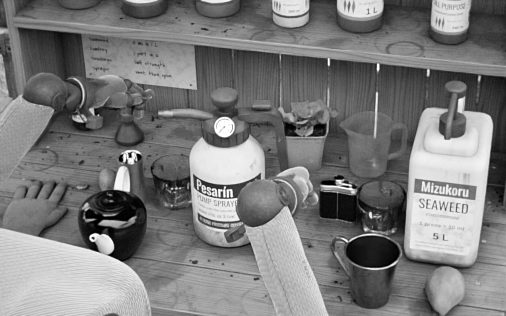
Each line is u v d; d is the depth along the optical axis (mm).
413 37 2069
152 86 2440
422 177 1895
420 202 1923
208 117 1973
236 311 1914
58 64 2430
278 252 1523
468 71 1994
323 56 2053
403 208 2149
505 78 2210
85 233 1985
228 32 2105
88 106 1888
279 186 1554
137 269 2016
